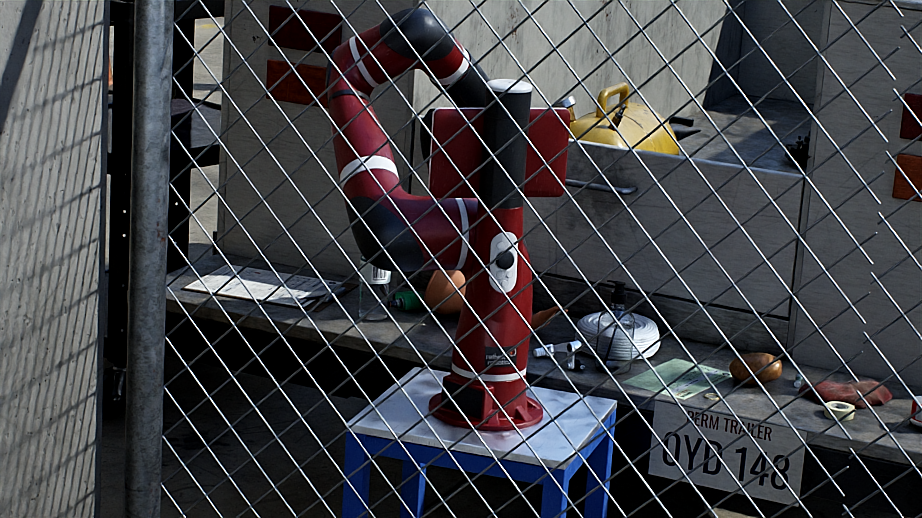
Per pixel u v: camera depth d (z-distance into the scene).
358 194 3.753
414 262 3.725
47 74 3.076
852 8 4.080
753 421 3.924
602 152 4.371
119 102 5.092
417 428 3.713
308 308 4.404
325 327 4.294
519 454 3.625
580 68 5.421
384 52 3.918
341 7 4.549
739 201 4.269
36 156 3.086
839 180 4.167
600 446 3.927
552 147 3.737
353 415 5.450
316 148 4.653
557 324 4.422
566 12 5.264
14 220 3.063
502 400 3.750
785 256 4.253
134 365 3.344
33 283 3.134
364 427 3.707
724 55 6.560
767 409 3.976
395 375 4.229
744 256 4.290
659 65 5.998
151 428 3.374
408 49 3.908
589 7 5.406
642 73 5.875
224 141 4.753
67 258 3.205
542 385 4.094
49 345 3.201
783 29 6.640
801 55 6.634
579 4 5.337
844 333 4.232
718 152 5.840
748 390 4.079
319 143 4.647
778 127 6.246
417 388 3.924
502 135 3.647
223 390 5.573
